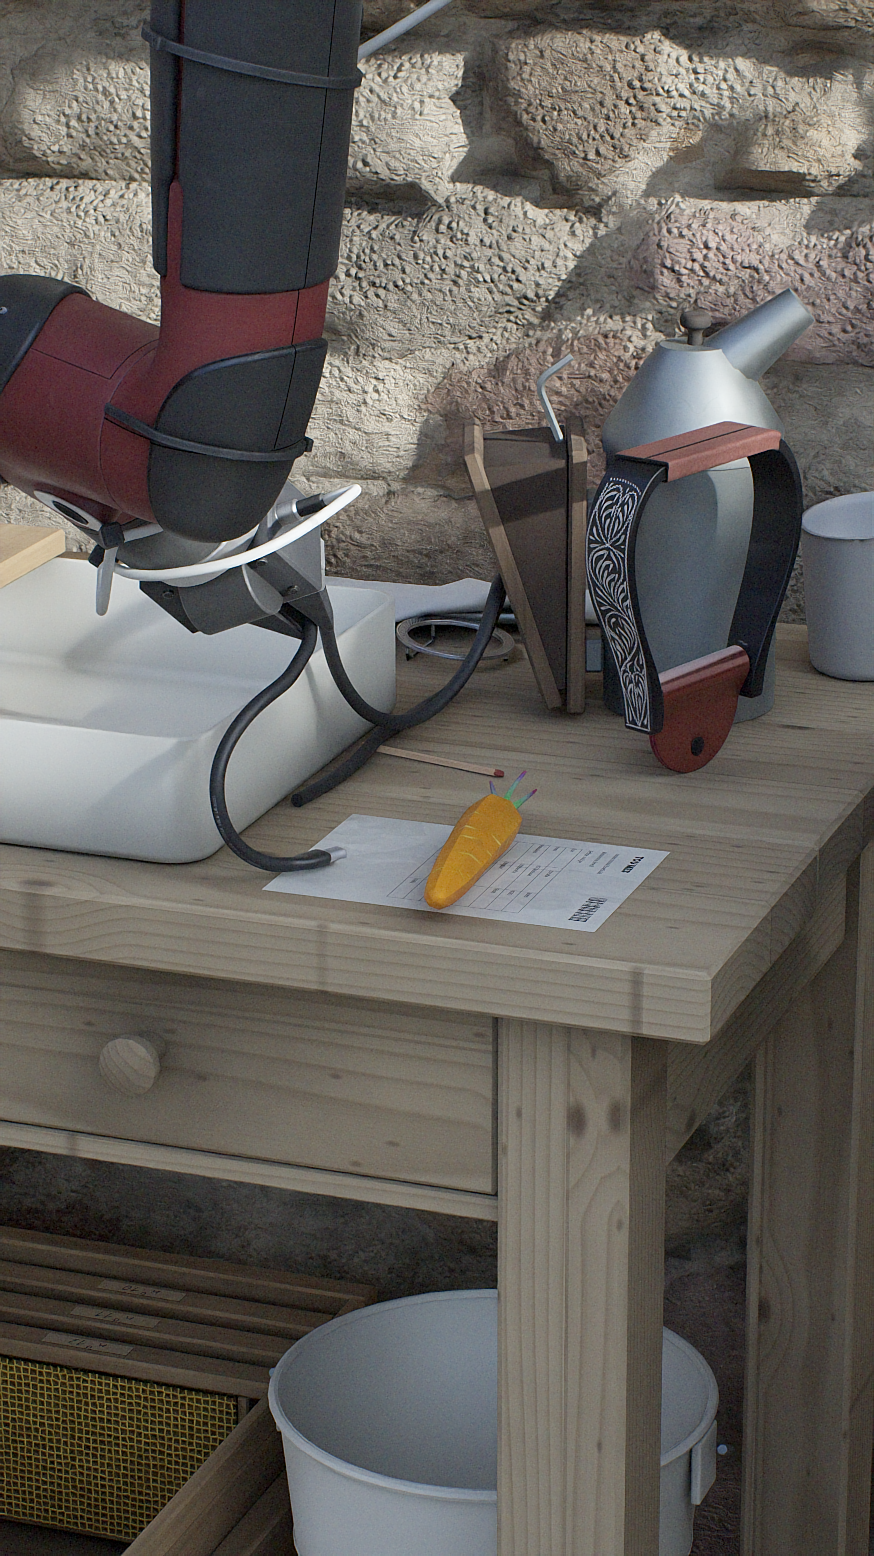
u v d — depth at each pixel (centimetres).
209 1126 210.7
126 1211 292.4
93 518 187.2
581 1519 208.9
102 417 180.2
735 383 227.1
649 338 256.8
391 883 206.0
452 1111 205.3
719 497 226.7
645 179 255.3
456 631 249.5
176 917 203.3
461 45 256.2
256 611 200.1
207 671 237.9
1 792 210.5
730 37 250.5
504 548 228.2
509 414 261.7
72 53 265.1
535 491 227.4
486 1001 198.4
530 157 255.0
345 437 266.4
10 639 242.0
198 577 198.6
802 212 252.4
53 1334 261.3
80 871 208.0
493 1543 227.1
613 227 256.7
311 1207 286.6
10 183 271.1
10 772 210.0
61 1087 213.3
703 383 226.4
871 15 244.7
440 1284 283.7
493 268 258.6
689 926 200.1
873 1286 257.9
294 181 172.2
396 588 258.5
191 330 174.9
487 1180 205.8
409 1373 249.9
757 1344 255.9
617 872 207.5
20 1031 213.1
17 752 209.5
